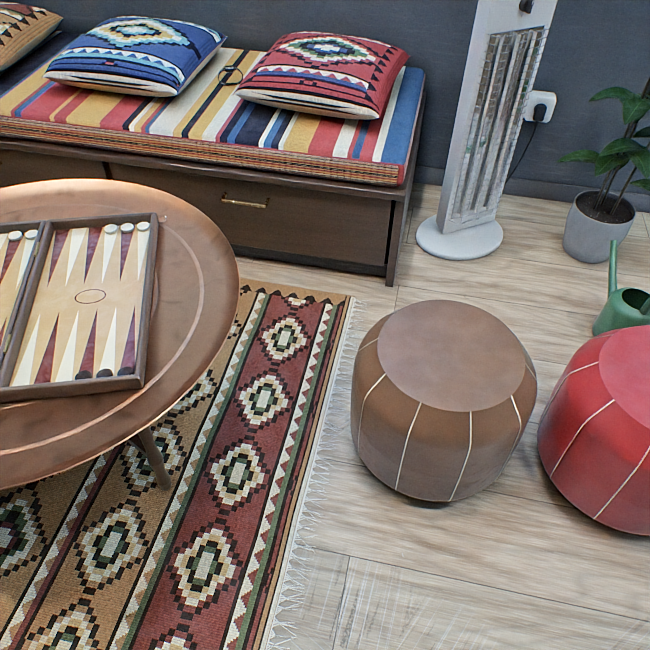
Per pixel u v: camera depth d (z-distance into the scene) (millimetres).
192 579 1170
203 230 1267
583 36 1702
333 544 1227
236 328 1644
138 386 968
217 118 1592
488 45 1427
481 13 1401
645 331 1198
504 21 1399
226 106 1640
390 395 1101
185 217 1301
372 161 1469
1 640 1089
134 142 1576
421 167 2118
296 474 1334
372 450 1210
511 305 1728
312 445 1387
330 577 1180
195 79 1757
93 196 1358
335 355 1581
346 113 1527
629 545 1233
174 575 1175
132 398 963
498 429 1075
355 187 1525
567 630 1118
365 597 1154
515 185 2089
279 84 1542
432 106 1951
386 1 1747
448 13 1734
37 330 1052
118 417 937
